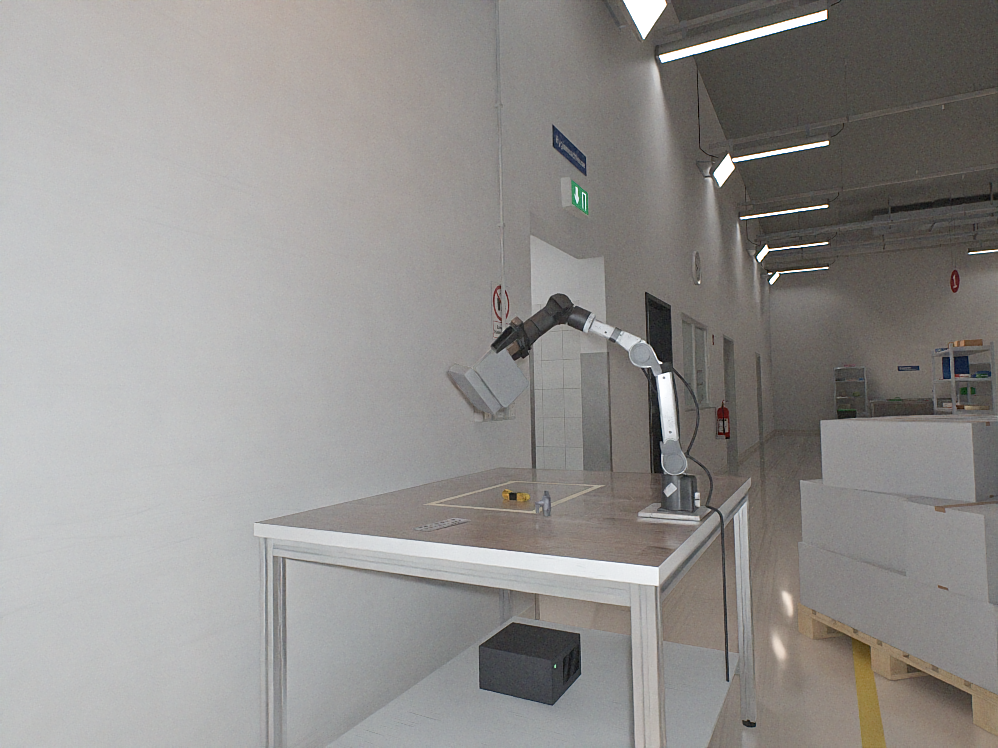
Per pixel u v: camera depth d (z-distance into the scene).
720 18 6.062
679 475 1.583
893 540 2.575
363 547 1.435
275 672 1.582
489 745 1.710
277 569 1.614
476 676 2.136
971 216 14.588
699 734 1.743
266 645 1.596
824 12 5.601
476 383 1.634
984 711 2.163
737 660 2.220
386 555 1.415
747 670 2.233
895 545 2.566
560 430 5.398
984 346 7.347
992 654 2.135
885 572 2.568
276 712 1.580
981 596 2.166
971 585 2.199
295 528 1.538
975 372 15.997
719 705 1.903
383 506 1.815
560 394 5.408
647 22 4.928
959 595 2.250
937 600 2.338
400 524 1.547
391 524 1.549
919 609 2.414
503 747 1.699
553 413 5.433
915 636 2.433
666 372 1.595
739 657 2.237
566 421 5.375
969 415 3.096
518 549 1.266
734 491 1.955
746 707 2.231
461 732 1.780
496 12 3.127
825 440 2.882
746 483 2.175
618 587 1.157
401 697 1.997
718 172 8.252
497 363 1.640
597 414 4.568
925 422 2.539
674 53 6.222
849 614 2.761
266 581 1.604
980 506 2.307
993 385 7.293
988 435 2.489
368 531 1.472
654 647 1.123
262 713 1.589
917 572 2.400
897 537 2.556
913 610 2.440
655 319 6.484
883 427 2.673
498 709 1.907
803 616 3.047
